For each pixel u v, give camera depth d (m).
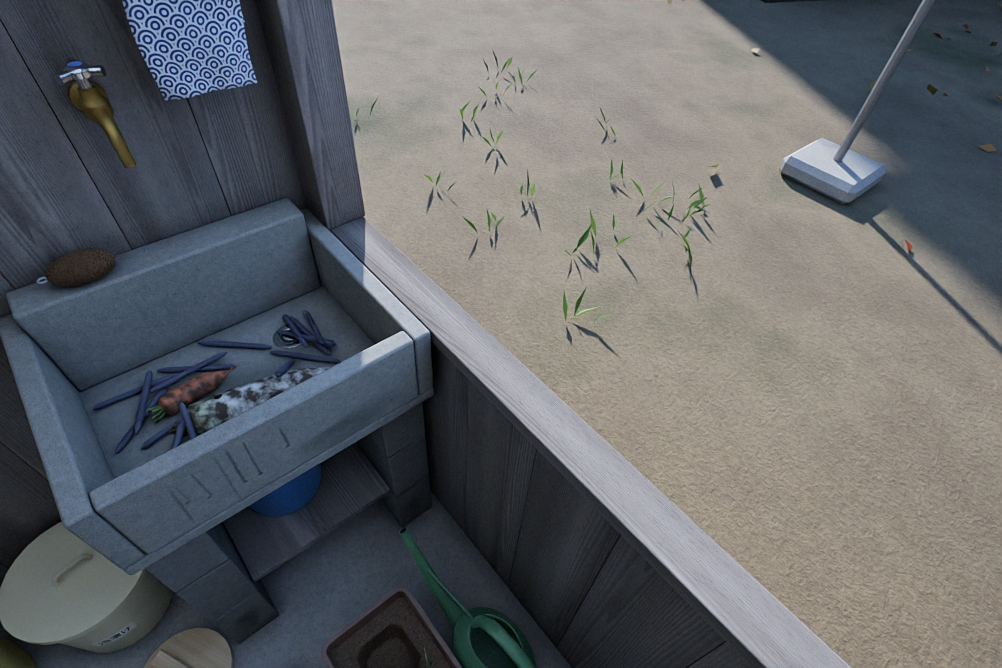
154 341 1.026
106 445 0.924
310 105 0.930
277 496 1.160
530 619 1.333
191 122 0.907
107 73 0.795
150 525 0.770
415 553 1.211
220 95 0.911
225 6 0.771
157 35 0.741
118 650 1.239
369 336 1.109
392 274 1.034
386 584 1.368
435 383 1.093
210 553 0.970
